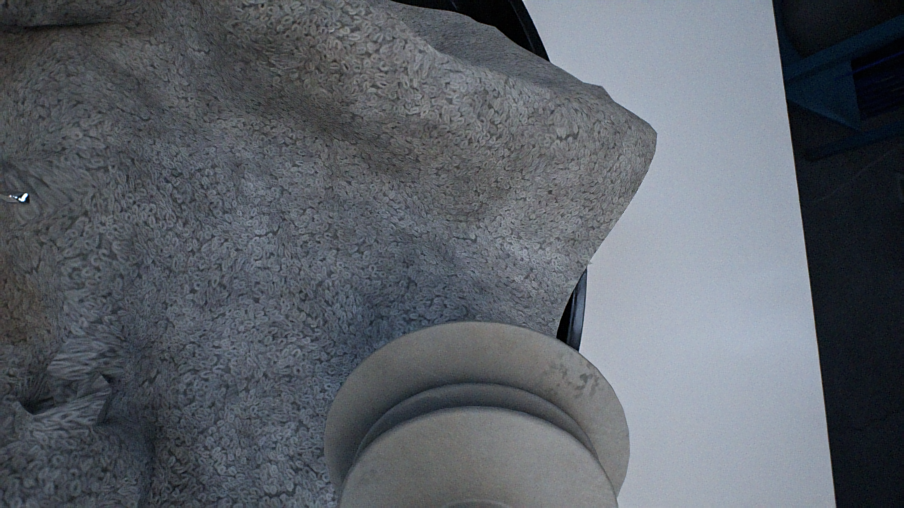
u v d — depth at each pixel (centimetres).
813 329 31.7
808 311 31.7
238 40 11.8
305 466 11.9
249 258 13.3
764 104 33.4
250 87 13.0
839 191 196.1
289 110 13.7
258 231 13.4
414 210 15.3
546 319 14.9
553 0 26.3
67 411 9.9
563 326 21.1
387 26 12.3
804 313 31.5
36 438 9.6
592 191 15.8
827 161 195.8
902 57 175.2
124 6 12.6
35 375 10.8
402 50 12.4
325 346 13.2
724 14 33.1
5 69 12.1
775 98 34.1
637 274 25.6
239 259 13.1
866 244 198.7
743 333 28.5
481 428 6.6
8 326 11.2
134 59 13.3
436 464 6.7
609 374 23.7
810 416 30.1
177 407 12.4
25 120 11.4
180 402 12.4
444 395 7.2
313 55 12.0
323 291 13.5
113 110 11.8
